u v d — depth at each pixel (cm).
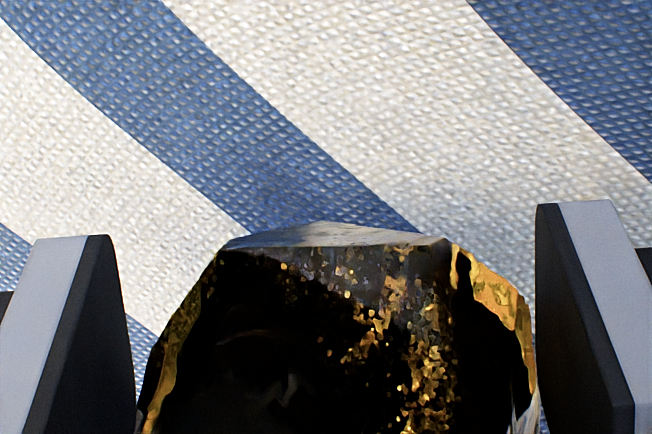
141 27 17.0
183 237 20.0
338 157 18.2
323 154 18.2
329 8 16.3
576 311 10.9
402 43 16.5
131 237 20.3
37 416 10.0
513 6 15.8
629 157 17.2
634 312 10.7
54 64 17.8
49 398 10.2
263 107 17.7
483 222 18.6
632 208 17.9
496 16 15.9
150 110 18.2
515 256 19.0
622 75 16.2
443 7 16.0
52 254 12.4
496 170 17.8
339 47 16.7
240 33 16.8
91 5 16.9
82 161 19.2
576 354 11.1
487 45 16.3
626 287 11.1
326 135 17.9
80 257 12.3
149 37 17.1
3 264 21.3
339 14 16.3
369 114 17.5
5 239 20.8
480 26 16.1
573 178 17.6
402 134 17.6
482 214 18.5
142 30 17.1
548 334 12.7
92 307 11.9
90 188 19.6
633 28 15.7
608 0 15.5
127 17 16.9
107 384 12.4
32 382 10.4
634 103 16.5
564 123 17.0
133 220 20.0
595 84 16.4
